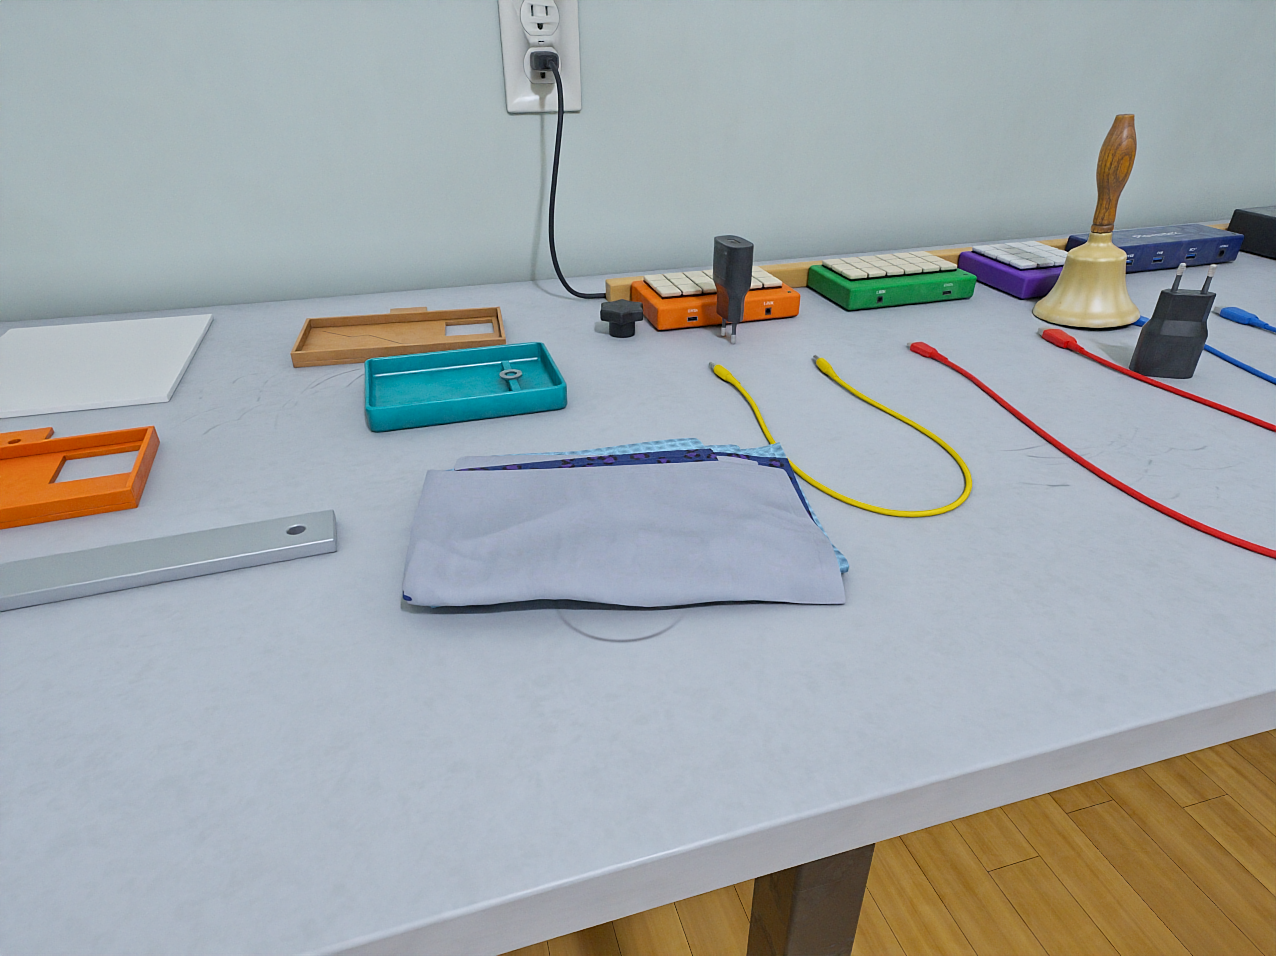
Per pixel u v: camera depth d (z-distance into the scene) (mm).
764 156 830
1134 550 401
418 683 320
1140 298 754
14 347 627
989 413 538
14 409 530
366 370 556
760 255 882
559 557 359
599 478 432
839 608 361
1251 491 450
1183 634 347
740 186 838
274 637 344
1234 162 1011
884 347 645
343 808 270
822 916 383
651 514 401
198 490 450
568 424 524
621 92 759
